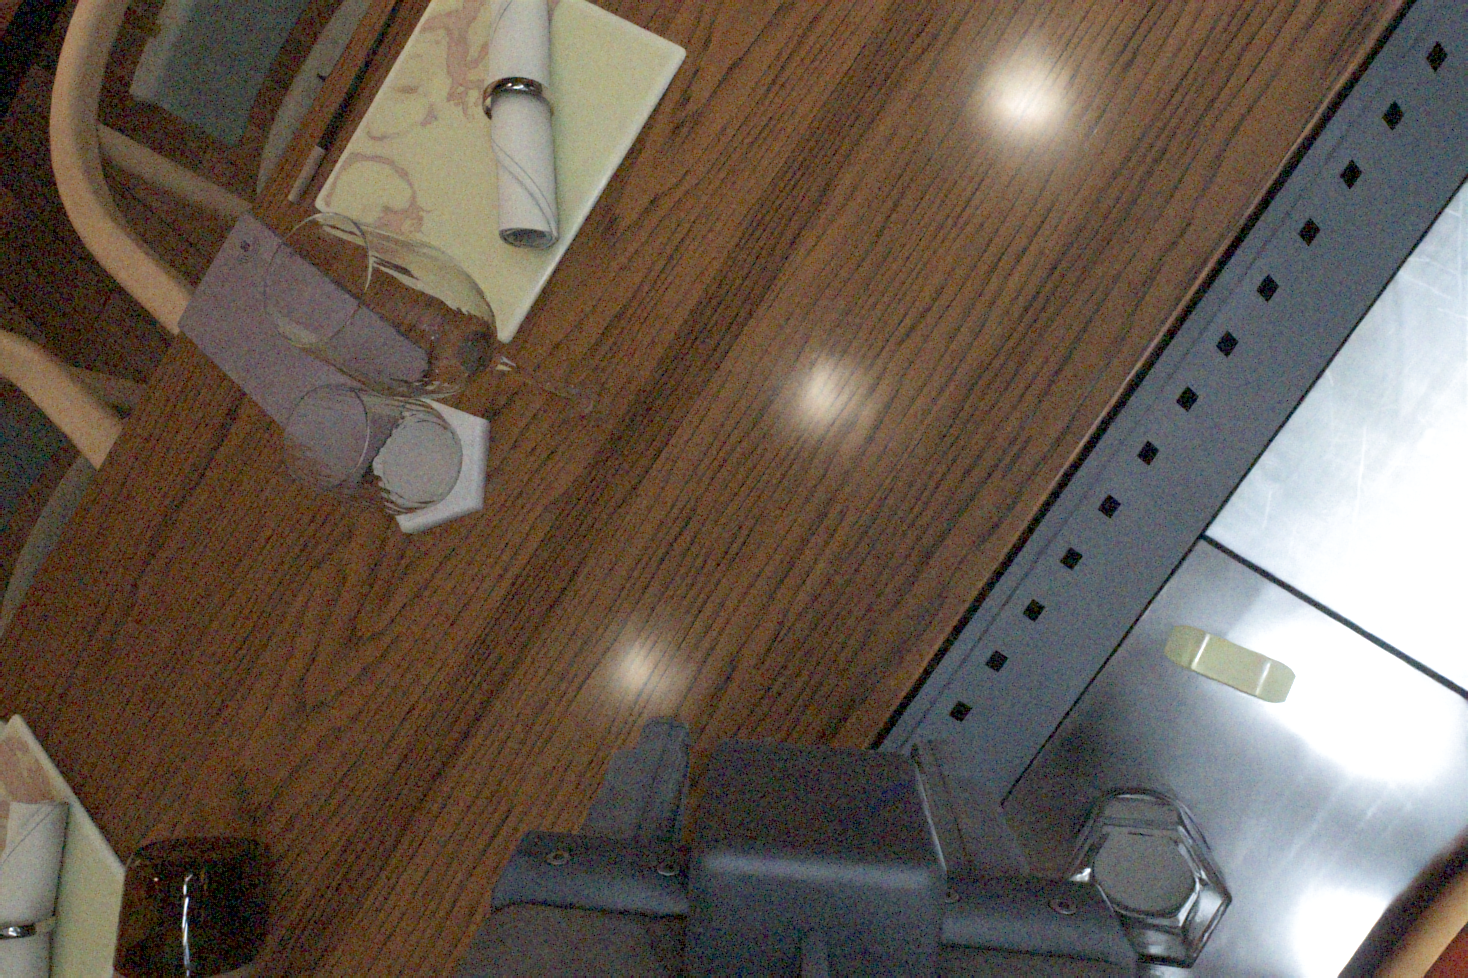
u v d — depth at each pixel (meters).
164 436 0.756
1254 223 0.444
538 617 0.600
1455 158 0.462
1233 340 0.515
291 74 1.877
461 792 0.551
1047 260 0.466
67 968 0.698
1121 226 0.455
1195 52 0.453
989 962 0.134
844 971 0.120
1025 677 0.485
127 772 0.720
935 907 0.118
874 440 0.486
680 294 0.594
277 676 0.676
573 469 0.606
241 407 0.727
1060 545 0.462
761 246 0.577
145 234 1.979
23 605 0.793
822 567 0.487
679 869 0.154
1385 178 0.452
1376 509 0.464
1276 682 0.460
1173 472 0.470
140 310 1.952
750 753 0.147
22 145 2.191
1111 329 0.450
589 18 0.635
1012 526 0.454
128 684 0.732
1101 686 0.499
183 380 0.756
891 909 0.119
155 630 0.729
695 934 0.122
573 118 0.629
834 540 0.487
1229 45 0.447
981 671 0.473
